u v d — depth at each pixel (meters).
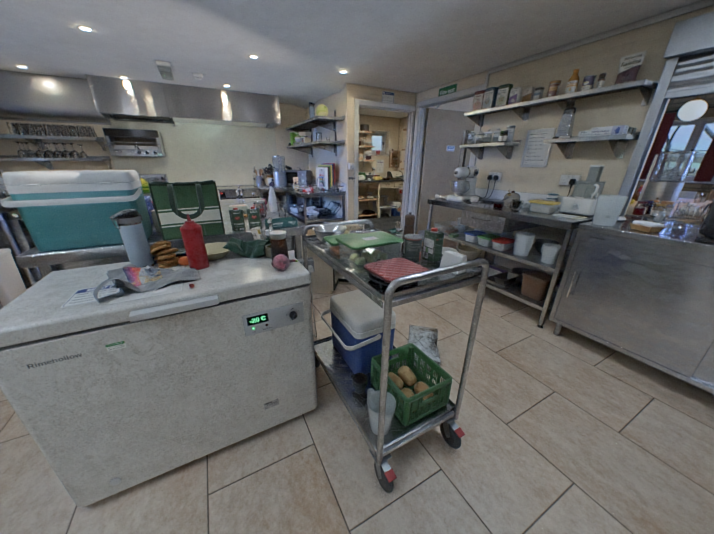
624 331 1.744
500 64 2.697
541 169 2.579
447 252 1.032
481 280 0.998
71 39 2.169
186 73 2.997
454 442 1.258
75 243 1.285
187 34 2.079
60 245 1.262
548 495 1.114
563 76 2.304
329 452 1.277
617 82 1.914
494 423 1.422
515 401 1.553
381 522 1.030
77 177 1.211
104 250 1.316
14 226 2.631
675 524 1.026
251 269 1.180
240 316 1.074
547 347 2.007
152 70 2.901
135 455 1.061
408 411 1.143
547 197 2.474
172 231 1.430
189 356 1.031
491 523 1.027
